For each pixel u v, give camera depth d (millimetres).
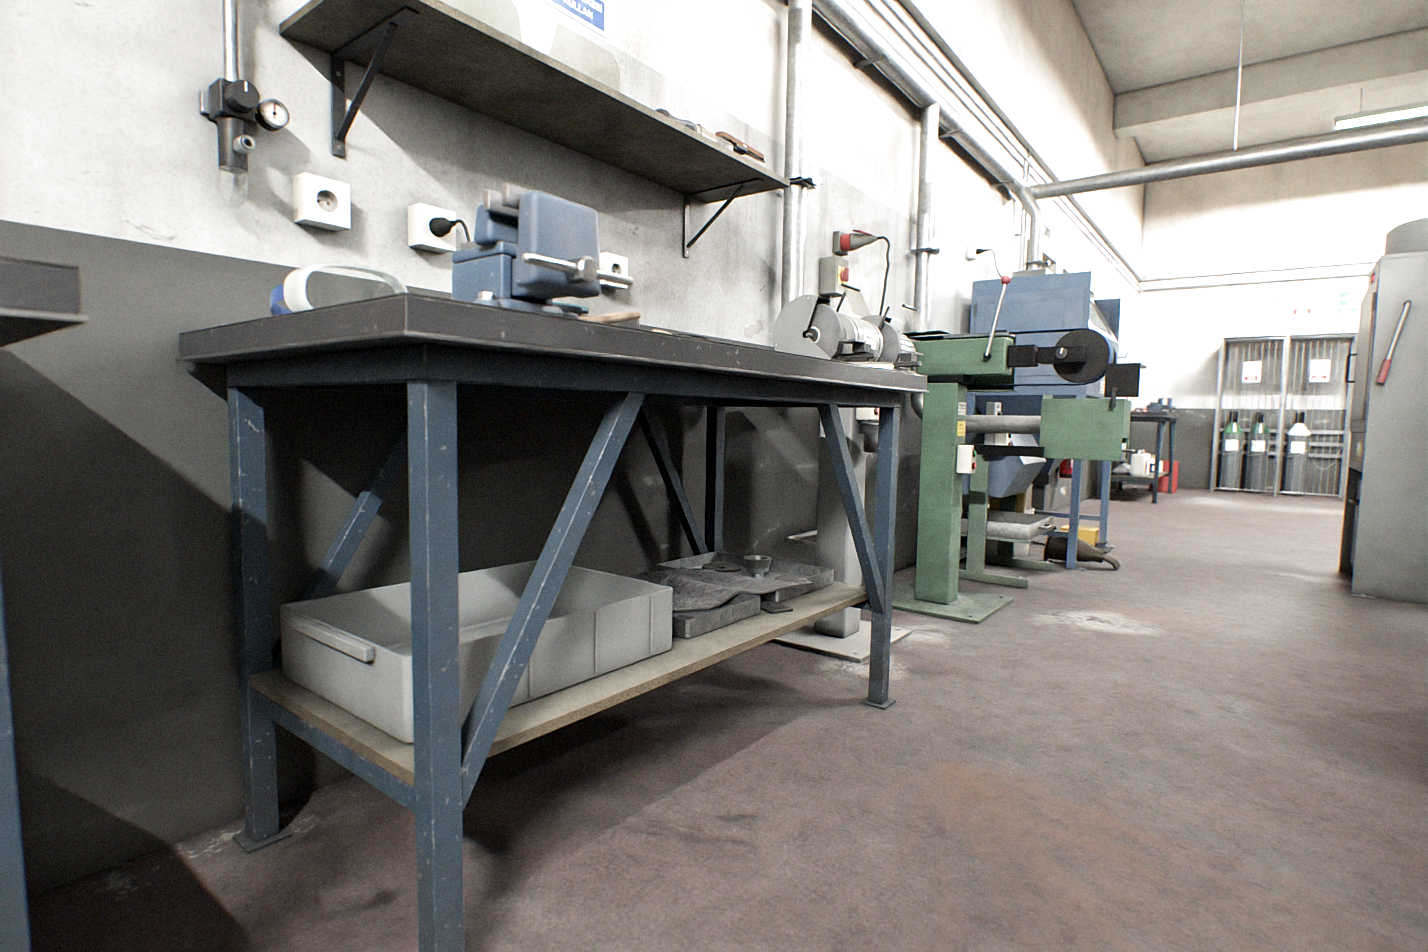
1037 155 4974
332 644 1023
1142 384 9212
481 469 1643
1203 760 1586
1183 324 8904
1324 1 5495
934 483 2878
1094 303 4361
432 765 840
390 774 910
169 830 1200
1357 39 6015
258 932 1003
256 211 1246
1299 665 2240
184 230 1164
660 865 1182
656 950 990
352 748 964
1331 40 6047
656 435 1942
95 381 1087
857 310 3057
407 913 1052
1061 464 6094
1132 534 4961
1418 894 1126
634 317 1203
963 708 1863
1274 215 8293
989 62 4183
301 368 992
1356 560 3207
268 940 988
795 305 2193
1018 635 2521
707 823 1309
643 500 2079
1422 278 3024
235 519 1171
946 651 2329
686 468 2224
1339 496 8048
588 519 1016
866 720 1777
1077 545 3788
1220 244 8626
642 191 1994
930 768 1534
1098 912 1081
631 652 1265
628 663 1261
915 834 1285
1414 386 3058
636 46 1939
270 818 1220
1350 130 7839
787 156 2443
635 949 991
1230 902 1106
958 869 1184
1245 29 5930
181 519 1188
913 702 1898
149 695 1167
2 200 991
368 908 1060
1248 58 6397
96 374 1087
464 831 1266
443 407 822
